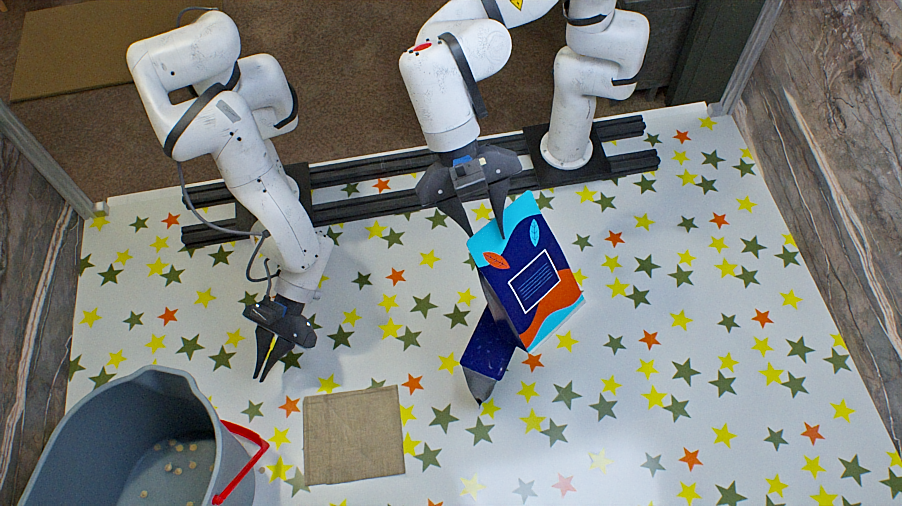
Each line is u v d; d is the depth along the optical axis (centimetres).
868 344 134.4
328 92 274.5
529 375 140.3
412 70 84.1
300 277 125.3
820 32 132.6
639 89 260.9
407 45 286.8
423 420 136.1
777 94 151.3
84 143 264.2
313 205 157.5
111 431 121.6
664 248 154.5
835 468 129.7
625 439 133.4
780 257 152.8
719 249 154.1
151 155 260.5
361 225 159.2
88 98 276.0
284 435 135.1
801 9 137.2
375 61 282.5
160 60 100.8
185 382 115.6
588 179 162.9
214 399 139.1
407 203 157.5
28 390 126.9
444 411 136.9
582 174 159.5
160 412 126.6
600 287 150.0
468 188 86.3
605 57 129.5
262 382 140.7
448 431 134.9
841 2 124.9
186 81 104.4
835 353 141.2
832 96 132.4
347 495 129.2
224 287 151.9
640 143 169.6
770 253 153.3
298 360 143.0
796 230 153.2
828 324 144.5
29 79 280.0
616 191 162.5
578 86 137.8
